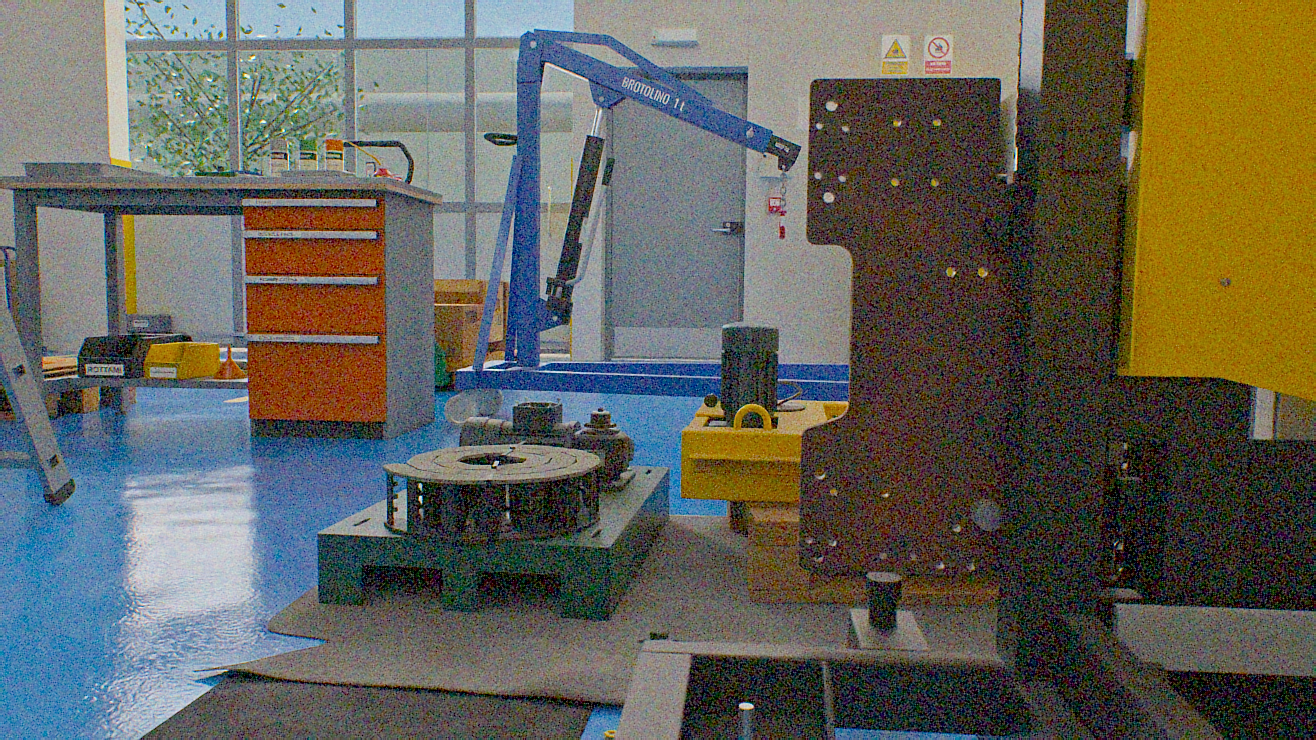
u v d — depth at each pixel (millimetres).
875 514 1176
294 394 3447
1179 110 1004
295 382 3443
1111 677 873
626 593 1739
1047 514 1019
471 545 1616
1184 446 1040
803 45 7079
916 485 1169
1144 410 1041
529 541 1616
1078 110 983
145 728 1192
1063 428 1011
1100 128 983
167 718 1221
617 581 1661
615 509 1860
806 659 1096
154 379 3683
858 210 1148
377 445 3341
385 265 3398
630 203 7486
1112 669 876
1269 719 1057
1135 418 1042
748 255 7239
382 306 3393
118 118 7695
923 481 1168
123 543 2040
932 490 1168
